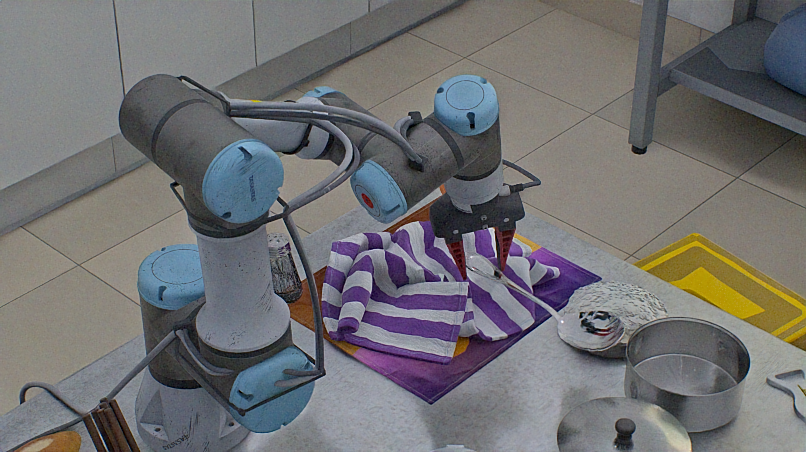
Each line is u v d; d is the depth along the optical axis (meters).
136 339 1.764
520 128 3.531
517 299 1.790
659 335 1.714
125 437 1.371
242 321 1.411
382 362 1.731
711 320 1.799
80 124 3.122
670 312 1.811
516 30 3.931
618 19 3.900
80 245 3.141
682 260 2.354
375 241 1.866
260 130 1.448
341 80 3.710
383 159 1.457
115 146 3.312
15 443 1.620
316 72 3.717
